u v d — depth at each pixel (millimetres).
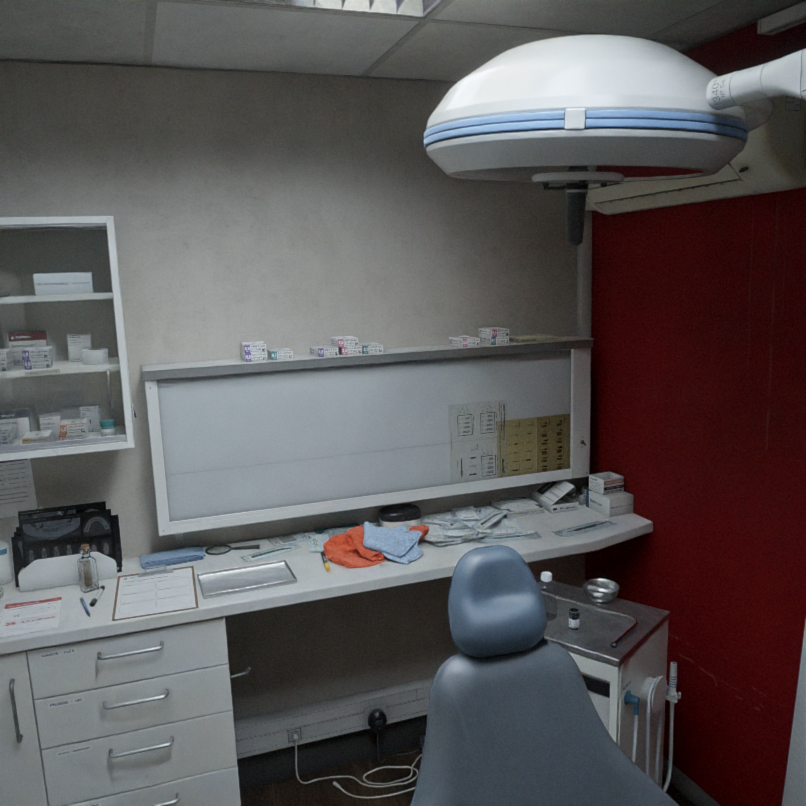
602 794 1286
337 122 2446
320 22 1907
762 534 2137
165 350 2373
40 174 2179
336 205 2486
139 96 2237
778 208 1982
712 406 2284
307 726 2676
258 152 2377
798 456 1994
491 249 2697
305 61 2250
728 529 2264
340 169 2472
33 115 2150
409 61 2289
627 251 2607
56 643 1921
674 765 2601
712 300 2244
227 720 2127
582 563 3040
